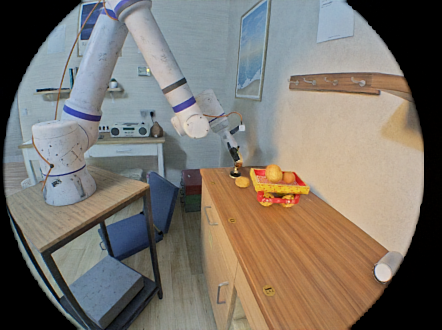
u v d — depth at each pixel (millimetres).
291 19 913
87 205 620
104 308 782
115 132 1711
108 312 778
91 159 2053
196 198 1927
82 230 539
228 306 666
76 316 778
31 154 1482
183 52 1877
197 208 1981
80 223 531
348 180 678
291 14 906
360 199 628
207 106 846
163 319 976
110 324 789
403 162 472
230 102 1948
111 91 1841
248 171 1070
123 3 490
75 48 1598
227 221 639
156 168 2290
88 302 793
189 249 1506
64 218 542
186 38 1830
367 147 594
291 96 990
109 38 624
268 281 428
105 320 762
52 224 509
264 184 677
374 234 568
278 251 521
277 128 1141
